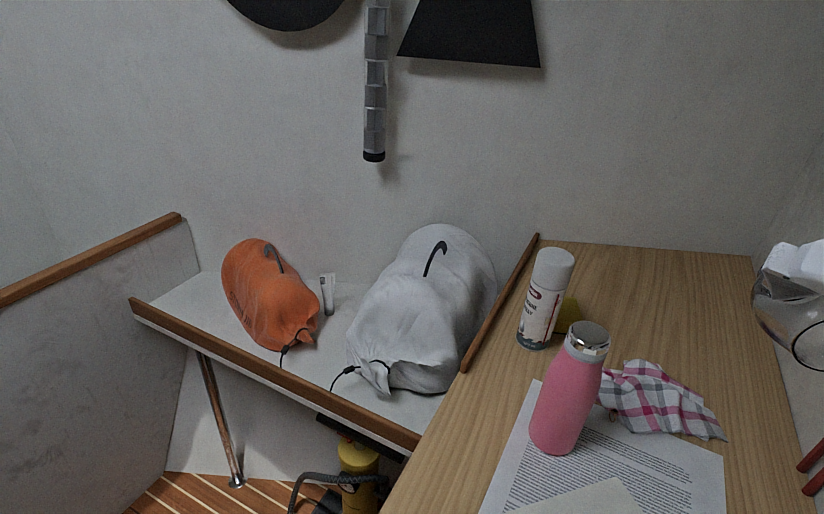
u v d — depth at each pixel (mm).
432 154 1094
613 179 1108
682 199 1128
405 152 1094
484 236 1215
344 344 1108
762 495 636
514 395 758
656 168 1087
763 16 902
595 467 655
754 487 646
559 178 1113
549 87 995
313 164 1123
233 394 1395
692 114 1013
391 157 1103
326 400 924
